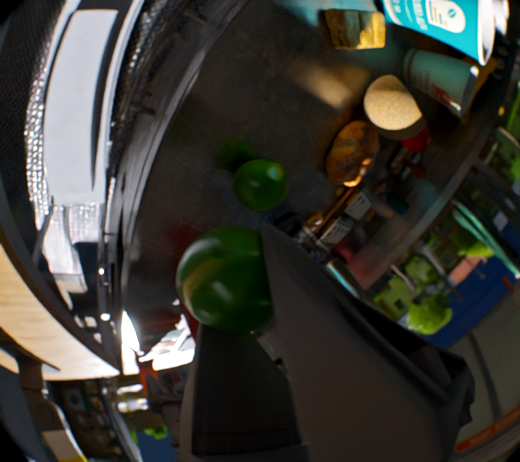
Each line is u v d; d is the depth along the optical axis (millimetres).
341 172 220
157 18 431
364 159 228
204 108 121
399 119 145
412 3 62
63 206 731
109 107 533
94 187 692
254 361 81
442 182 349
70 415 1870
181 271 68
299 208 273
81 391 2696
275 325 640
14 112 255
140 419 3727
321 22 101
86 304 1273
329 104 170
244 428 52
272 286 51
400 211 367
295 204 261
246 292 60
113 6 233
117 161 806
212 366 68
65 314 166
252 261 64
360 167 235
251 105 137
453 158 324
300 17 93
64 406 1669
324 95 160
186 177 154
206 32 118
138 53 513
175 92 130
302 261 66
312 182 247
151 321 279
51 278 891
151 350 321
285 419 63
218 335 81
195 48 125
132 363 397
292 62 123
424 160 373
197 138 135
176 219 177
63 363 187
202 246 68
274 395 72
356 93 173
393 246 427
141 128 266
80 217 843
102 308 445
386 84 138
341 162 207
